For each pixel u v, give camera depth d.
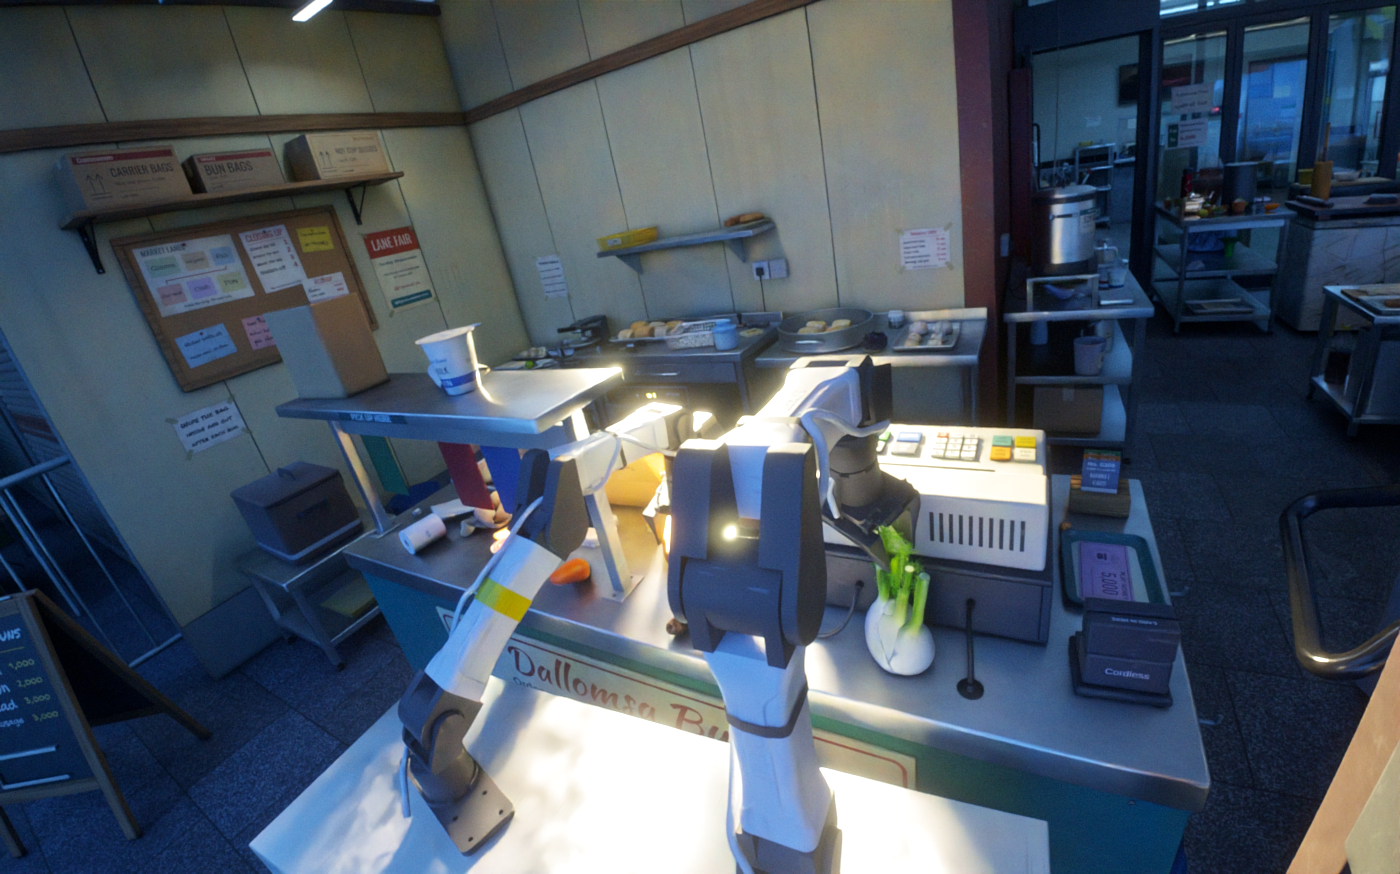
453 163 3.247
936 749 0.689
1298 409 2.712
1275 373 3.112
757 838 0.445
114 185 1.816
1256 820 1.169
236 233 2.324
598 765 0.686
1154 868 0.606
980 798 0.689
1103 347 2.476
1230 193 3.698
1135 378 2.432
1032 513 0.661
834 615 0.837
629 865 0.568
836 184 2.483
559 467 0.713
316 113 2.585
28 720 1.538
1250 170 3.576
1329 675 0.540
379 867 0.603
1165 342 3.843
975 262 2.345
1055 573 0.825
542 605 0.985
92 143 1.890
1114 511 0.912
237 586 2.379
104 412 1.977
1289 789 1.207
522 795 0.663
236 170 2.148
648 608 0.929
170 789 1.797
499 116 3.173
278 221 2.465
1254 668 1.515
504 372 1.050
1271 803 1.192
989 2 2.063
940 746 0.656
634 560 1.063
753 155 2.600
